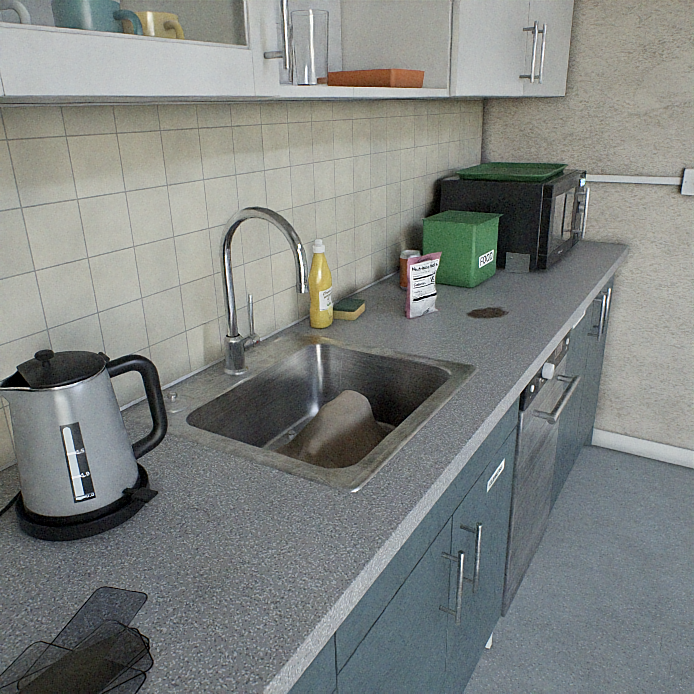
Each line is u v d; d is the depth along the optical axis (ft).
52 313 3.376
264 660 2.104
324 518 2.822
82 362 2.716
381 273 6.614
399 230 6.806
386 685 3.332
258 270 4.831
